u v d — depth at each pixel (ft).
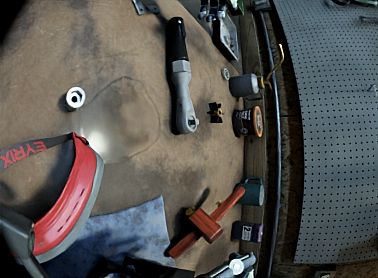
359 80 1.331
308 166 1.568
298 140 1.766
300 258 1.354
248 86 1.618
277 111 1.895
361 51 1.301
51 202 0.290
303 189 1.593
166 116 0.864
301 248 1.388
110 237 0.473
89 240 0.383
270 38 2.157
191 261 0.925
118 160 0.584
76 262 0.290
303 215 1.486
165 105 0.859
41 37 0.214
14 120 0.182
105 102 0.533
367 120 1.252
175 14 0.907
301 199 1.618
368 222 1.029
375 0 0.899
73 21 0.320
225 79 1.585
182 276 0.520
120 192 0.572
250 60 2.202
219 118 1.335
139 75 0.689
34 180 0.245
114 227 0.503
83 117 0.445
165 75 0.857
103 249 0.424
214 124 1.366
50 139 0.286
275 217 1.672
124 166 0.608
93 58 0.456
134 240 0.576
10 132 0.168
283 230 1.638
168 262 0.728
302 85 1.737
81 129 0.438
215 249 1.245
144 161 0.712
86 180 0.302
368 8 1.118
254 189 1.555
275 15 2.165
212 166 1.296
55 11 0.220
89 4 0.354
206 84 1.278
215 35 1.424
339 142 1.422
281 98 1.952
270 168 1.887
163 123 0.842
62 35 0.298
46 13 0.186
